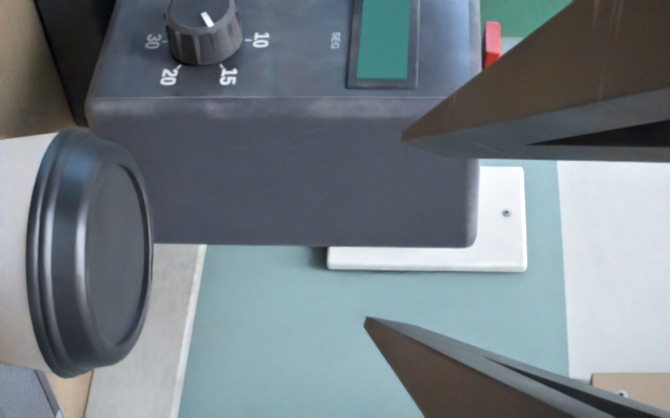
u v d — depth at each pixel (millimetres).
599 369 599
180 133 435
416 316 631
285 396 604
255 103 423
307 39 442
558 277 640
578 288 634
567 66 122
